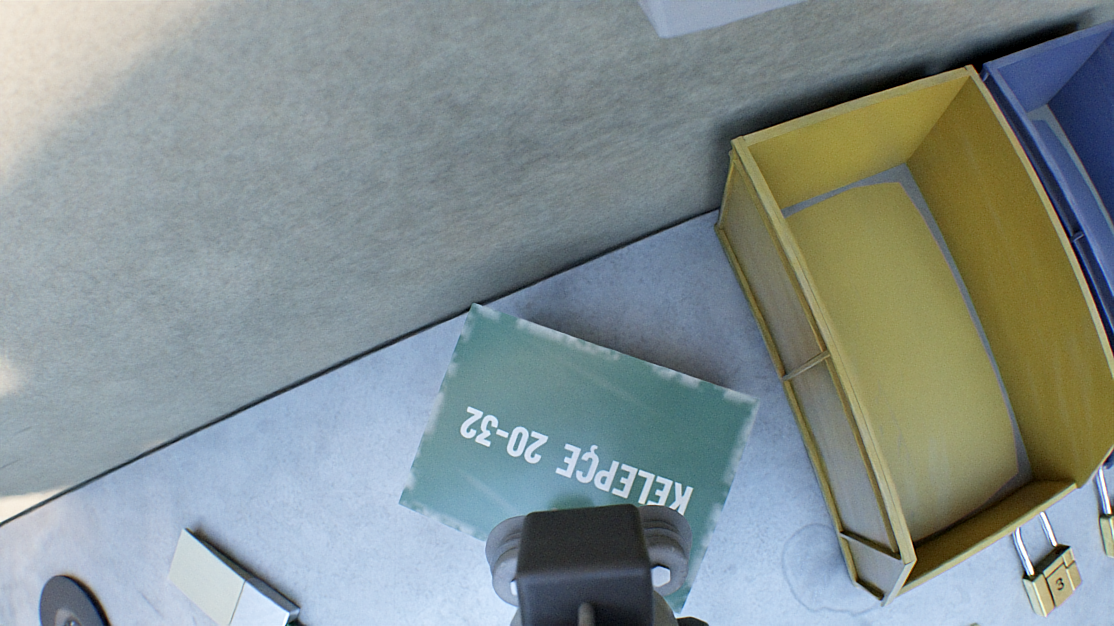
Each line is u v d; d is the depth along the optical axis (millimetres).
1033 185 246
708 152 323
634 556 141
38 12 93
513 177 276
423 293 367
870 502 267
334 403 413
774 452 364
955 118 293
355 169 222
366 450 404
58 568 432
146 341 273
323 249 269
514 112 227
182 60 135
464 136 231
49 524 441
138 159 160
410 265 323
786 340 330
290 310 315
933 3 232
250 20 135
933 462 339
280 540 402
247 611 379
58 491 444
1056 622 305
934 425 343
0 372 223
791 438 364
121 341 260
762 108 293
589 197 326
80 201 161
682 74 240
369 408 408
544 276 420
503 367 316
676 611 282
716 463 292
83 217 169
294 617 385
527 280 415
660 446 298
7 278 170
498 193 285
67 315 215
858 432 253
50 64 109
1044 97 341
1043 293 268
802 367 303
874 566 289
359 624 383
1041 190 244
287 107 174
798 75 270
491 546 239
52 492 440
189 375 337
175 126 156
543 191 300
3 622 436
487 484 307
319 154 204
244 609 379
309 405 416
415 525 390
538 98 224
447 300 394
